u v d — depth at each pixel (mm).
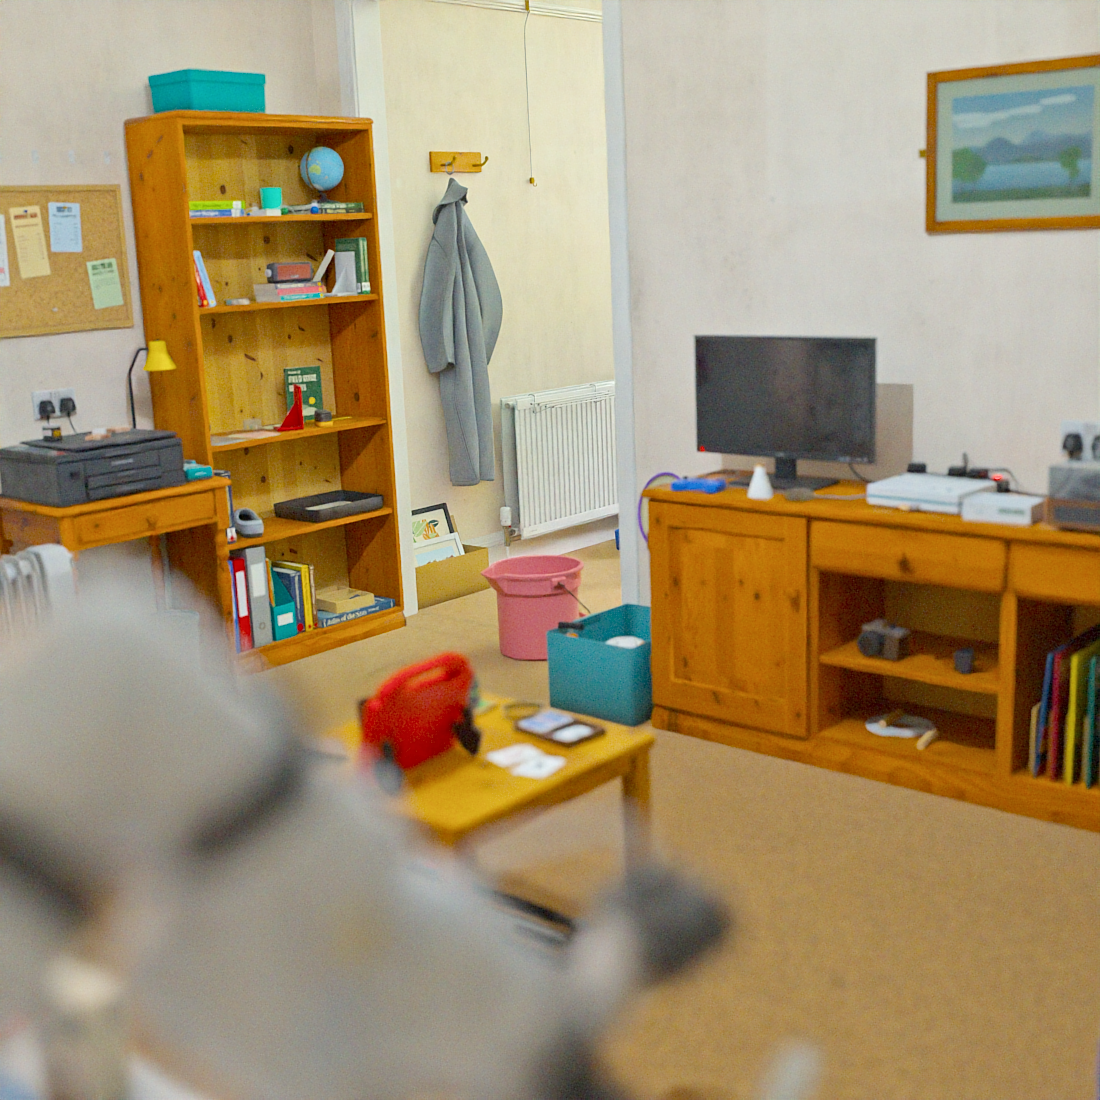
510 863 3224
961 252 3596
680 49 4030
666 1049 2455
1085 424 3455
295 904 502
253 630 4767
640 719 4091
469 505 5909
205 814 462
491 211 5805
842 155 3762
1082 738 3310
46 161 4327
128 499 4150
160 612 455
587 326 6345
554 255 6125
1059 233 3420
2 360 4297
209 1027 504
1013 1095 2274
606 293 6418
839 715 3788
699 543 3823
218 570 4466
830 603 3682
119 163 4515
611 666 4081
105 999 1085
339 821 512
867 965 2704
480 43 5647
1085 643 3369
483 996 591
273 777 478
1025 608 3315
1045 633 3427
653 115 4136
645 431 4386
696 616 3877
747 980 2671
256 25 4842
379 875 529
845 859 3165
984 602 3710
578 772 2544
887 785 3573
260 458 5039
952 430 3709
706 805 3501
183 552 4727
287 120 4595
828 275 3861
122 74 4484
